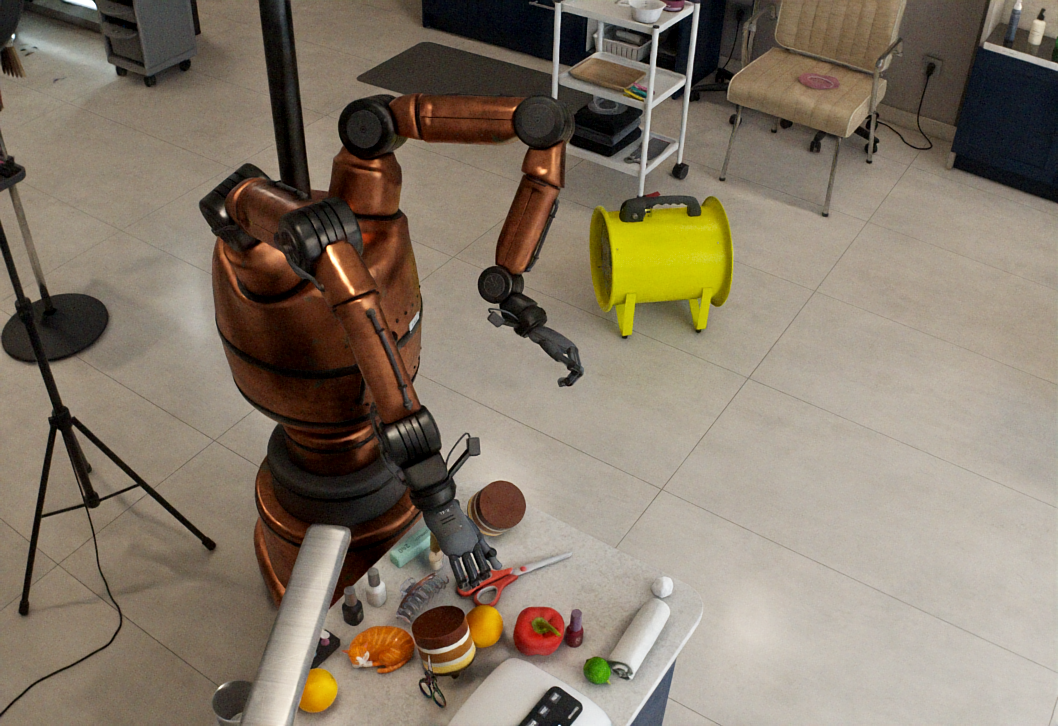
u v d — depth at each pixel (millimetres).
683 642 1676
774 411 3250
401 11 5781
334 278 1362
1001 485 3018
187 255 3828
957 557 2798
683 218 3381
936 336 3579
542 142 1785
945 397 3325
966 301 3751
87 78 5057
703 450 3107
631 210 3323
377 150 1861
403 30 5558
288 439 2136
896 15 4003
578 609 1627
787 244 4001
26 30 5584
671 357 3442
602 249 3609
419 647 1563
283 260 1716
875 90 3936
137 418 3135
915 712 2415
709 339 3523
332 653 1635
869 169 4505
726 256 3359
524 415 3204
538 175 1804
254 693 985
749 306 3677
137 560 2707
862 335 3568
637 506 2925
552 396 3275
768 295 3733
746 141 4658
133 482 2927
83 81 5029
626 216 3335
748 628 2607
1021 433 3199
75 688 2389
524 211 1825
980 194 4382
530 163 1808
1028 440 3174
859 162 4552
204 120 4689
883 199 4305
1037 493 2994
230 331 1884
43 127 4636
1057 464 3092
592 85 3992
